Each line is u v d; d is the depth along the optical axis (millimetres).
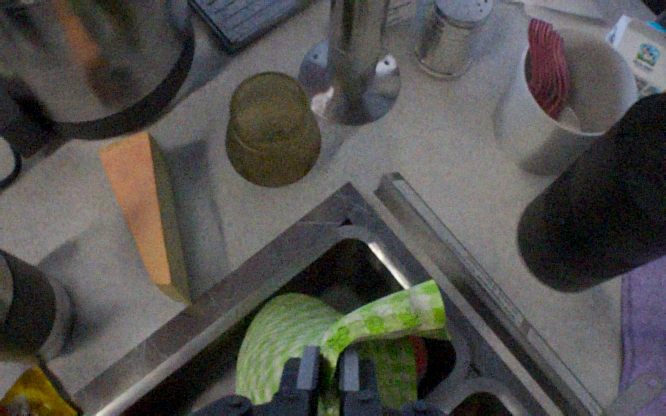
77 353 493
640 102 368
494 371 503
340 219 539
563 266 472
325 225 537
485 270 533
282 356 295
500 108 546
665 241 356
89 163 547
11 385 480
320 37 599
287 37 598
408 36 605
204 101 571
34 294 416
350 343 228
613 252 403
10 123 472
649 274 536
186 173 548
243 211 539
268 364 306
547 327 519
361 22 455
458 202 552
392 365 437
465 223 546
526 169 558
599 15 611
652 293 531
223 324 503
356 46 488
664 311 526
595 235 404
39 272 451
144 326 503
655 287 533
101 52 429
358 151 562
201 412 180
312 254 525
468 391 494
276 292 519
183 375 523
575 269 462
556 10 623
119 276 515
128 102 505
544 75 497
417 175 558
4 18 356
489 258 536
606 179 369
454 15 497
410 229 540
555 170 546
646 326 519
